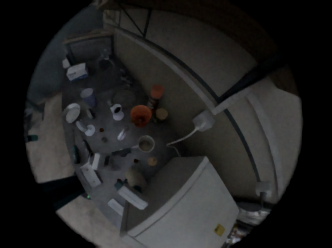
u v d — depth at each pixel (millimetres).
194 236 91
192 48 199
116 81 536
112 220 184
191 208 137
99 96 436
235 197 305
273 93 87
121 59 669
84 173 240
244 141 204
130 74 621
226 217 136
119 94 498
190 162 254
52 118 712
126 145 388
